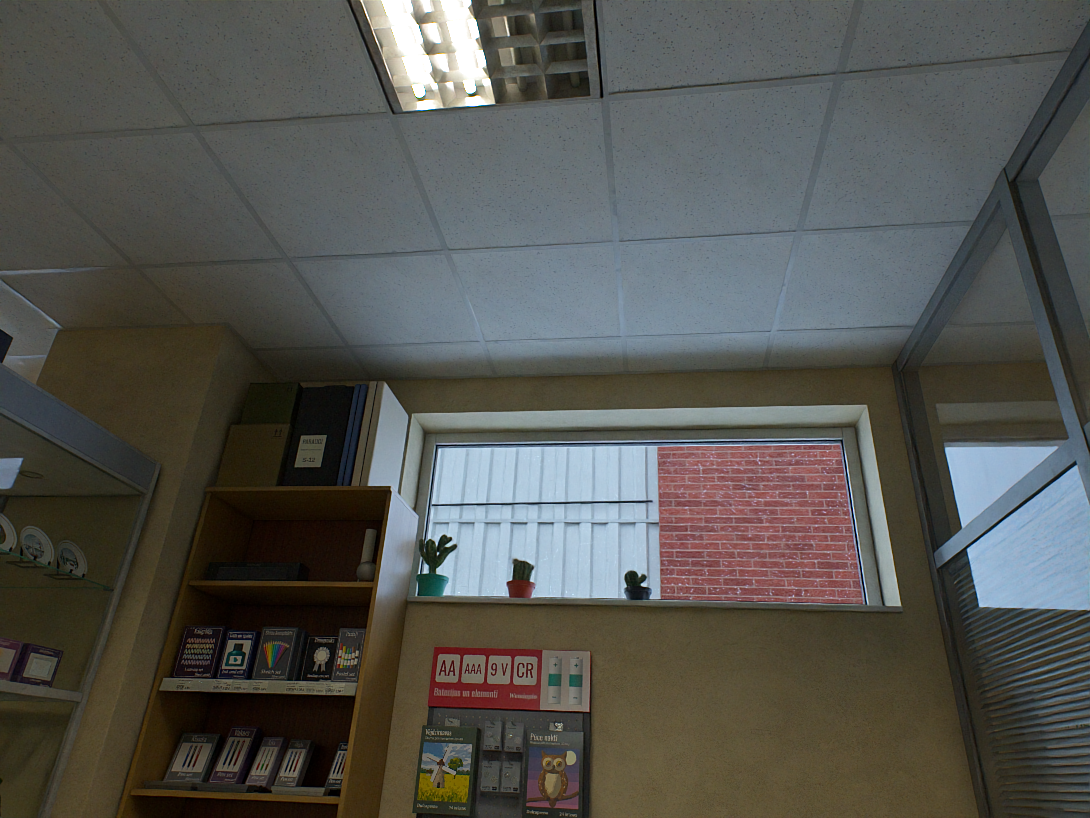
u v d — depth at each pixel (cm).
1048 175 218.7
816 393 316.0
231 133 218.7
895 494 292.1
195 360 306.7
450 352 324.1
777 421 328.5
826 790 250.9
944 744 252.4
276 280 282.7
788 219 239.3
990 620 267.4
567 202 236.9
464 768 254.9
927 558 279.5
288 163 228.1
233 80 201.9
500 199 237.2
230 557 306.1
